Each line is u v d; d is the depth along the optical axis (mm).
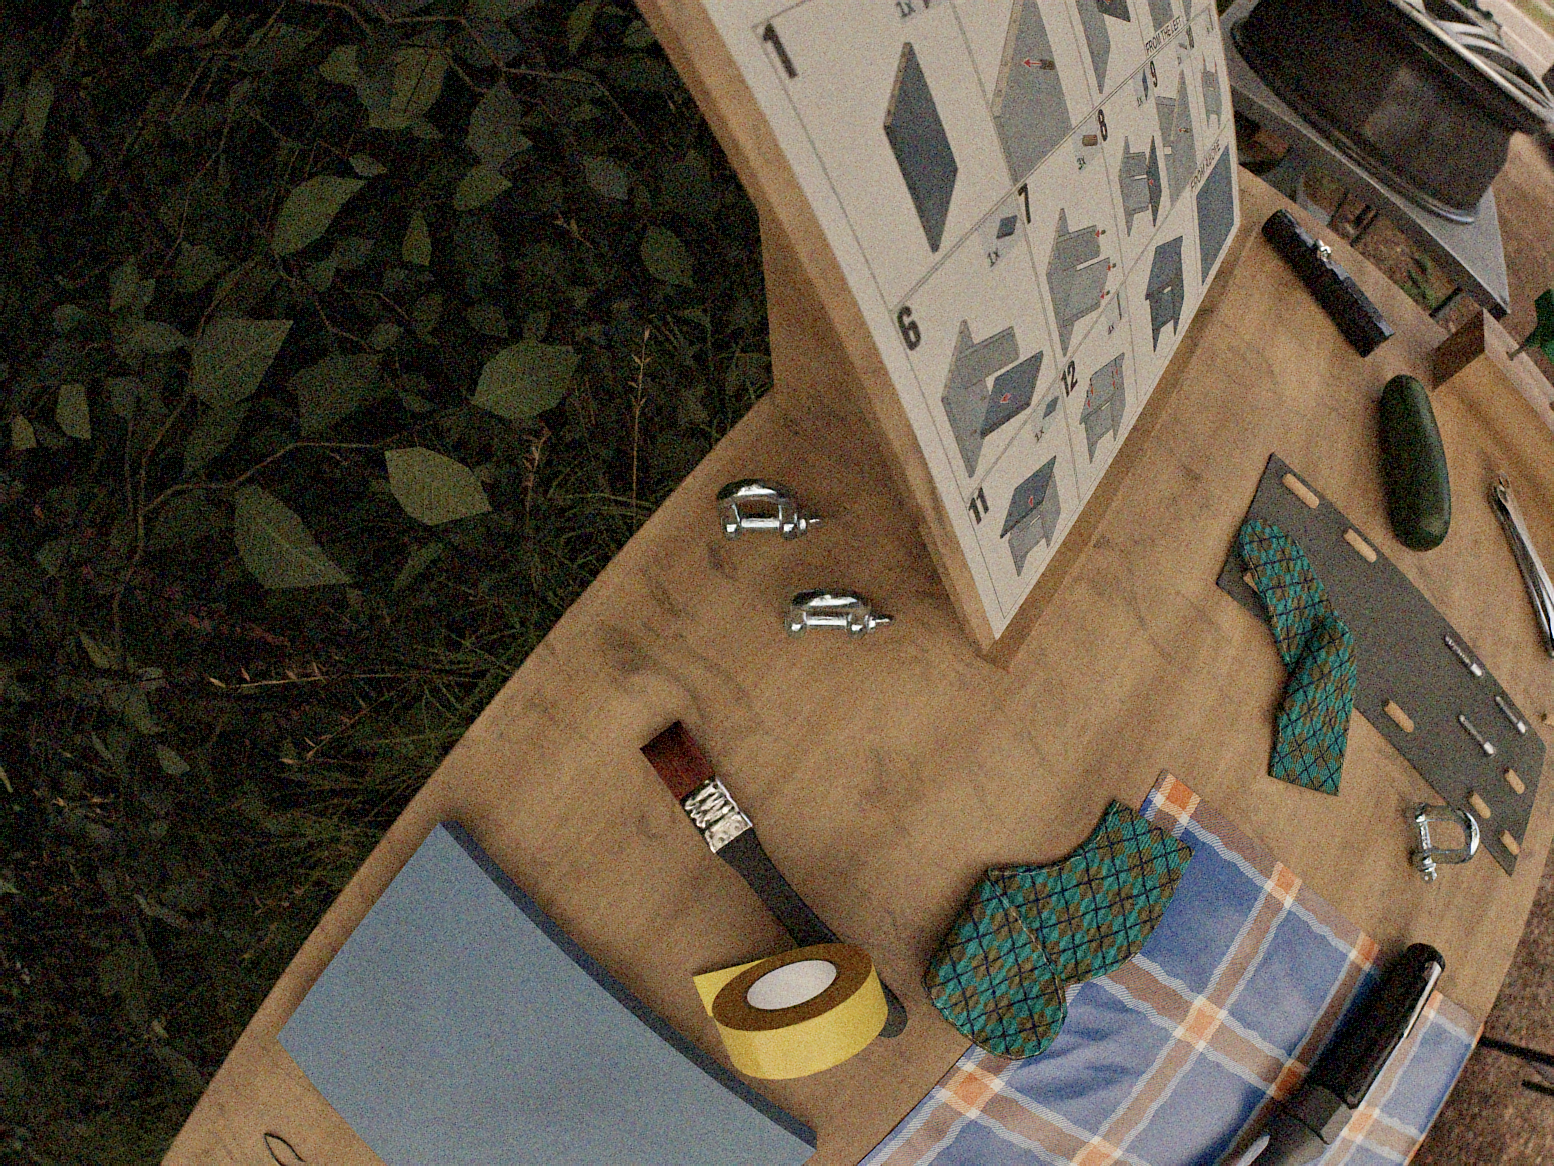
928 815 294
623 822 298
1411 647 299
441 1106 233
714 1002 234
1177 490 341
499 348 892
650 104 1457
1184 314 343
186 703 479
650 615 330
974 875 284
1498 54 370
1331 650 284
